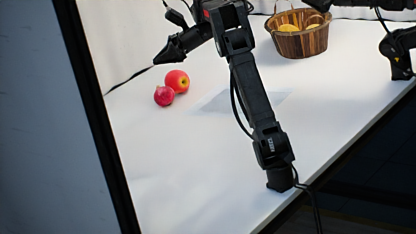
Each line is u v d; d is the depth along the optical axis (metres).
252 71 1.879
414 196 3.018
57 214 1.489
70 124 1.336
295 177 1.851
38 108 1.364
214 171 1.999
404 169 3.653
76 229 1.466
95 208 1.397
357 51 2.579
